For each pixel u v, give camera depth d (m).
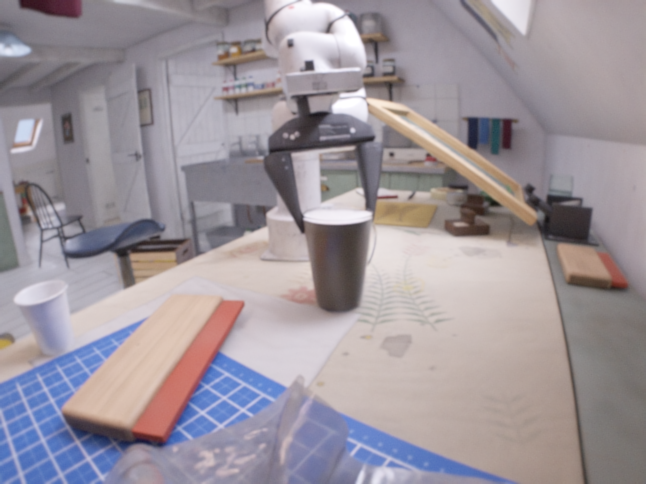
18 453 0.226
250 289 0.544
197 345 0.364
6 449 0.229
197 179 2.680
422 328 0.418
